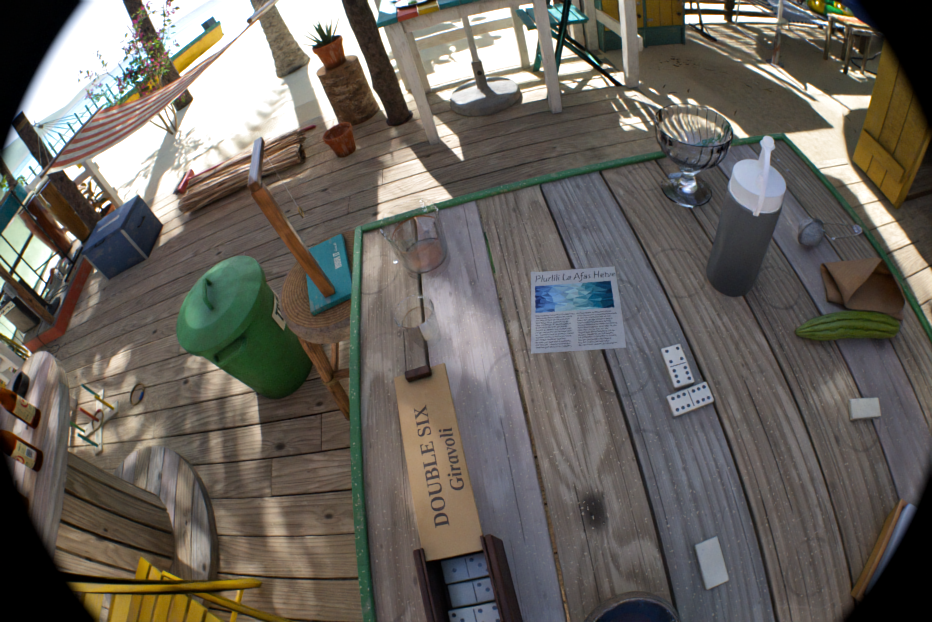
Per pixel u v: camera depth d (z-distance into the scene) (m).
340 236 1.141
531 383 0.493
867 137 1.283
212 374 1.602
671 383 0.447
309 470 1.269
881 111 1.131
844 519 0.292
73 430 1.622
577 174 0.678
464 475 0.389
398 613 0.365
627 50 1.969
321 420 1.375
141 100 2.126
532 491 0.419
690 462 0.393
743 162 0.388
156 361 1.745
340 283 1.035
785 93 1.921
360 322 0.603
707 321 0.481
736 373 0.433
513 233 0.636
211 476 1.316
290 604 1.002
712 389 0.432
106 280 2.396
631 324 0.506
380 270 0.654
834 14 1.770
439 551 0.349
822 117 1.734
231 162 2.501
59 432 0.666
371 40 1.951
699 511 0.360
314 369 1.500
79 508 0.776
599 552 0.365
